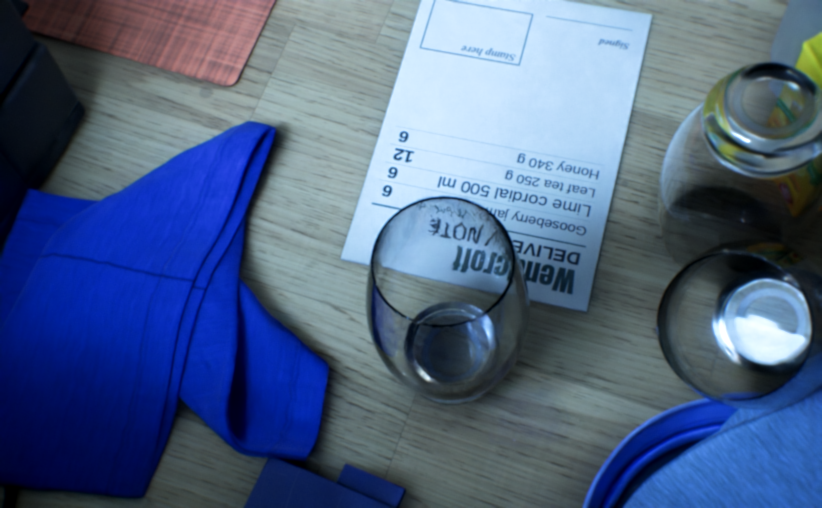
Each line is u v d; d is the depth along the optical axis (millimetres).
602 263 675
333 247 692
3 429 637
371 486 614
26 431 640
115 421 650
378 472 632
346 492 610
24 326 659
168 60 755
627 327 657
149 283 659
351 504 608
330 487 612
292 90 741
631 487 617
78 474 639
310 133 727
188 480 639
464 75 734
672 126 709
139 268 665
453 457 633
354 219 697
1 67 643
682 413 611
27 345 655
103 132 738
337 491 611
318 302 678
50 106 699
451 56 741
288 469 618
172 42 761
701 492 585
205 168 698
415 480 629
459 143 713
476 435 637
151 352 647
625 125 710
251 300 657
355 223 695
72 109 723
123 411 650
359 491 613
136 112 743
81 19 774
